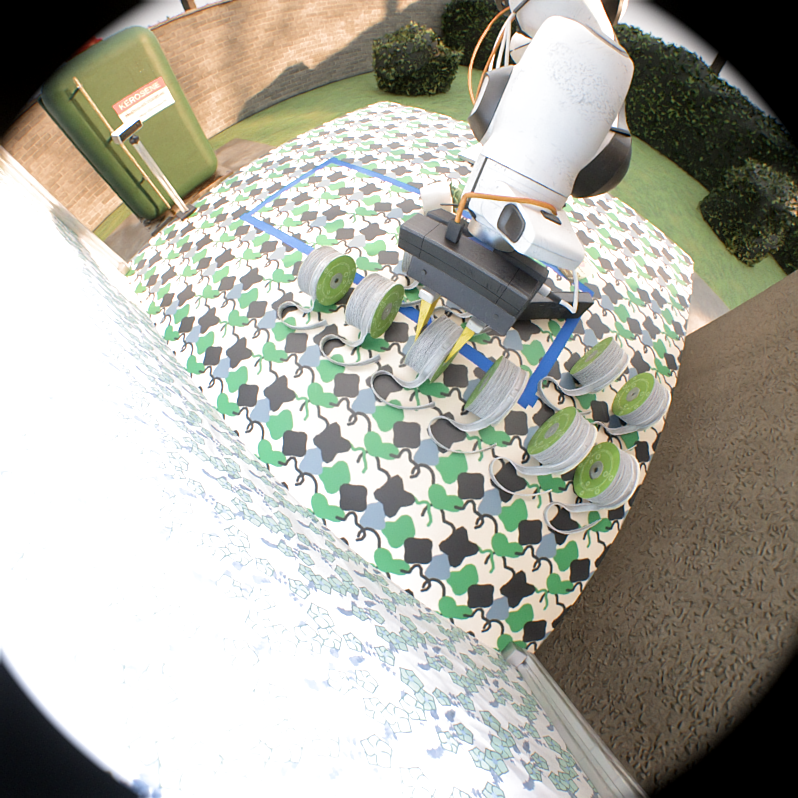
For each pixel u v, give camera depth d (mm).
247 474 331
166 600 97
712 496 355
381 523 387
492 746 115
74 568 65
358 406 435
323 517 389
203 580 131
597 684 288
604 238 553
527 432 421
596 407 430
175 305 504
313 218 560
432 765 84
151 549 116
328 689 115
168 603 96
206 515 192
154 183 956
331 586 242
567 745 132
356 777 62
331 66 2625
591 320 480
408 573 366
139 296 520
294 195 592
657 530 448
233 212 586
